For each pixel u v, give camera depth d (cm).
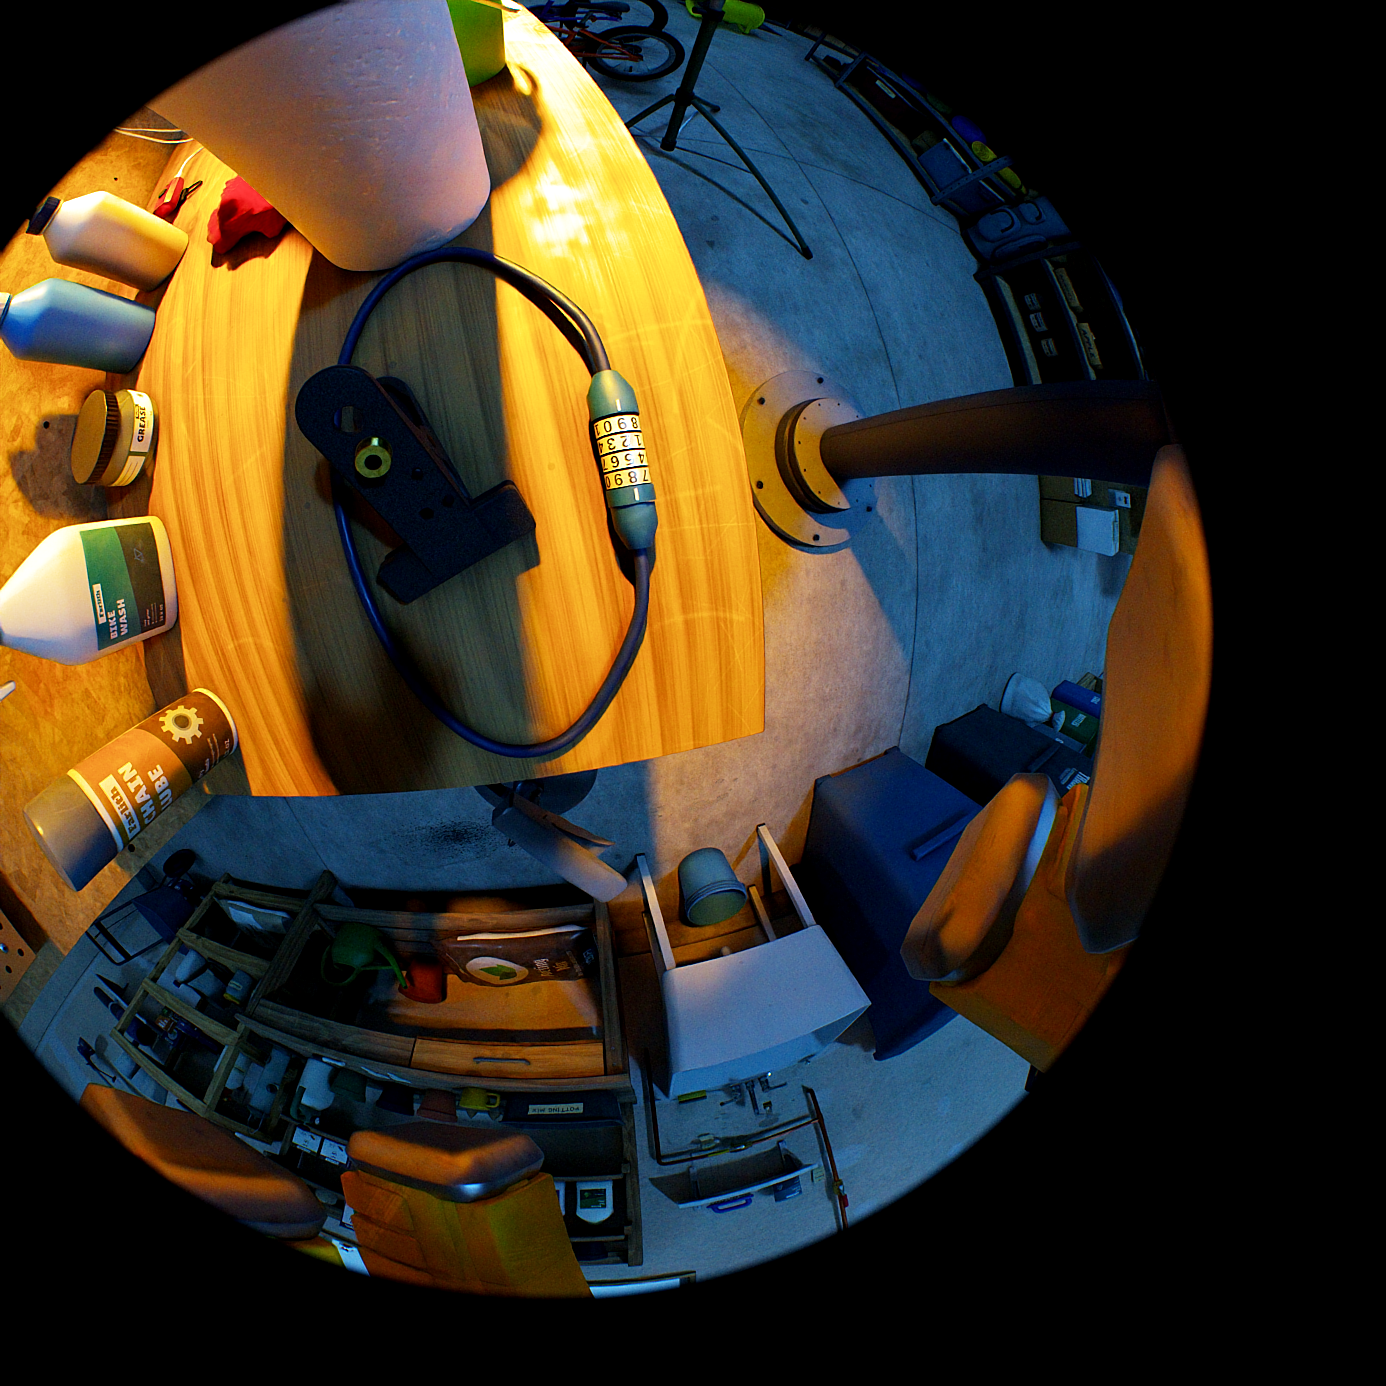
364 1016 114.4
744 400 93.2
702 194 71.0
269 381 19.6
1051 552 94.3
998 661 112.3
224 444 20.7
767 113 45.7
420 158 9.2
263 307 17.7
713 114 52.2
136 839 20.5
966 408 35.0
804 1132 35.4
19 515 11.2
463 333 19.1
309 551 22.9
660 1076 79.9
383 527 22.4
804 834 135.3
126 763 15.6
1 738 8.7
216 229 12.9
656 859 137.5
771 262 77.9
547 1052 66.9
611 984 85.8
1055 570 96.5
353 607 23.8
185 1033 64.4
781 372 89.8
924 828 79.9
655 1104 68.5
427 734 26.2
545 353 19.5
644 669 24.5
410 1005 122.8
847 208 62.8
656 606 23.4
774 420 90.2
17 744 10.3
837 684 116.2
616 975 121.4
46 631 11.2
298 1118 40.2
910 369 83.2
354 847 140.6
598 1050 65.6
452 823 133.9
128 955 91.8
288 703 26.0
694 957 129.4
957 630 109.2
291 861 147.2
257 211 12.5
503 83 10.5
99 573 15.5
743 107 46.6
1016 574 100.2
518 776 26.9
